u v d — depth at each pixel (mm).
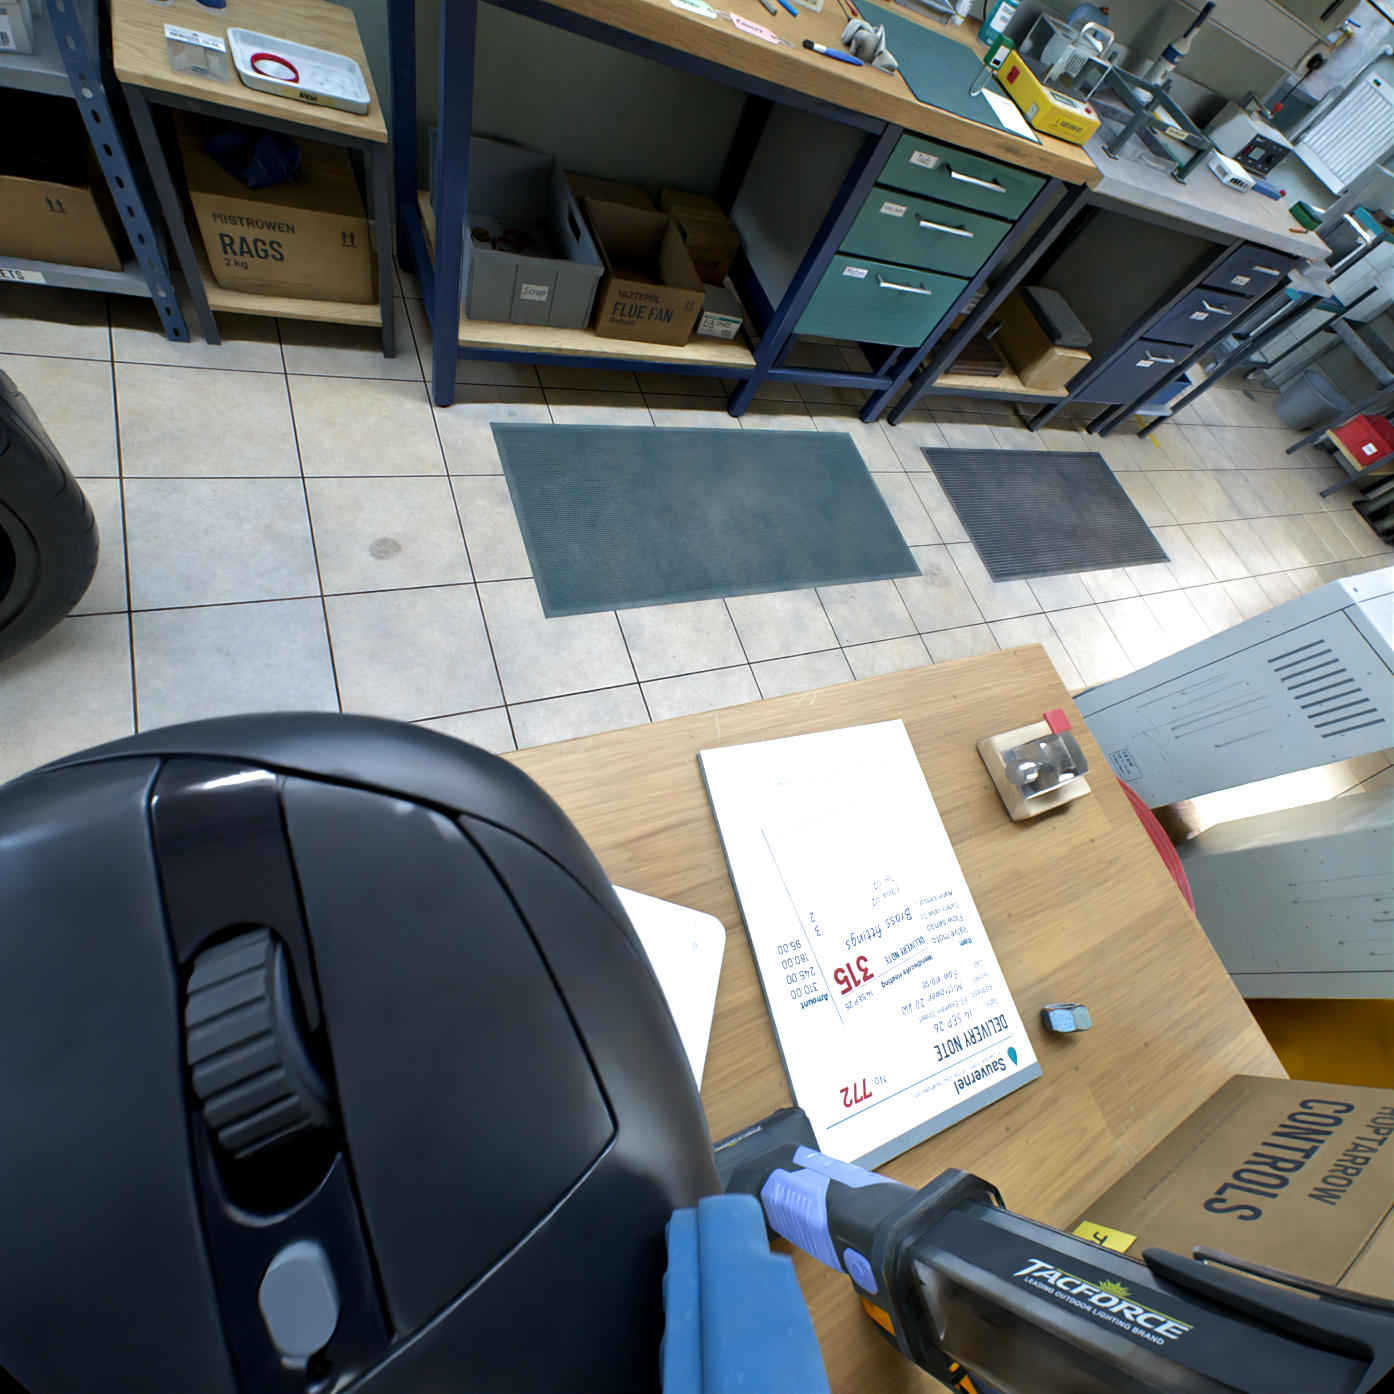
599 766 476
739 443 1944
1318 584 3071
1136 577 2487
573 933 78
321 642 1243
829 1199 301
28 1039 57
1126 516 2659
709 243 1746
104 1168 55
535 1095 69
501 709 1320
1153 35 1923
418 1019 65
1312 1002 1510
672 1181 81
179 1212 55
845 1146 419
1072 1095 504
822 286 1636
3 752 997
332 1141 70
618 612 1527
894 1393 378
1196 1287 184
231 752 67
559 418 1723
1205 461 3215
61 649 1081
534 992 72
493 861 74
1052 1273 209
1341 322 3571
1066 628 2171
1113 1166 491
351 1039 62
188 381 1372
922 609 1936
